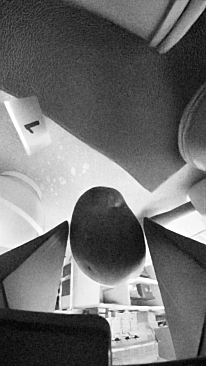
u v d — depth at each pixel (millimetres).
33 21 82
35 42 92
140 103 125
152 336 2035
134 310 1788
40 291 60
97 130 142
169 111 129
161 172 179
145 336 2083
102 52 98
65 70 107
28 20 82
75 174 183
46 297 64
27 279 52
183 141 115
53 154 162
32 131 124
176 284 57
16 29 85
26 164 171
